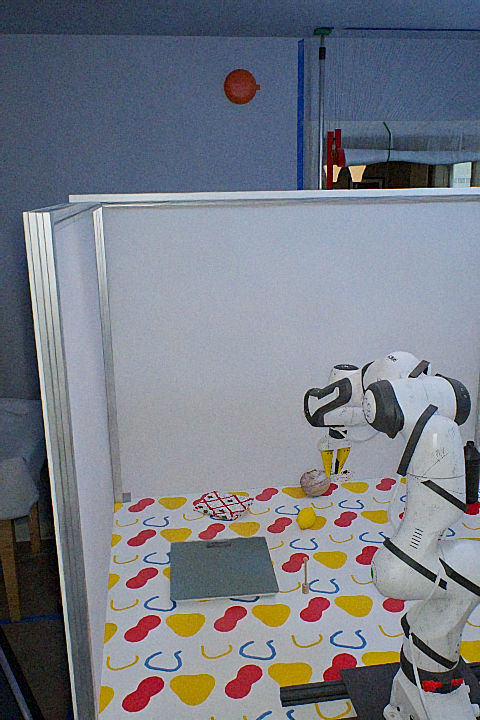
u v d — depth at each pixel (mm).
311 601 1797
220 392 2354
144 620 1730
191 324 2274
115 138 3084
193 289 2243
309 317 2331
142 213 2153
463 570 1236
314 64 3122
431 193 1524
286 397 2397
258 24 2820
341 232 2270
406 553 1239
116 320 2231
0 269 3164
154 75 3037
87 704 1096
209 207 2181
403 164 7174
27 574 3214
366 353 2399
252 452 2433
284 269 2273
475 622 1700
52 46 2948
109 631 1689
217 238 2211
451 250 2347
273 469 2464
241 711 1425
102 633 1622
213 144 3152
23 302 3219
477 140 5524
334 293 2322
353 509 2299
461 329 2432
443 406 1303
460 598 1247
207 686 1498
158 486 2411
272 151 3199
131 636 1669
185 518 2257
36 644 2719
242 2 2476
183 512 2299
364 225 2275
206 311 2270
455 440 1231
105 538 1880
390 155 3060
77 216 1259
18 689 1933
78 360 1418
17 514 2602
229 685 1500
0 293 3193
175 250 2200
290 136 3192
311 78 3137
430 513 1230
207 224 2194
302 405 2414
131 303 2224
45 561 3323
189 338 2285
